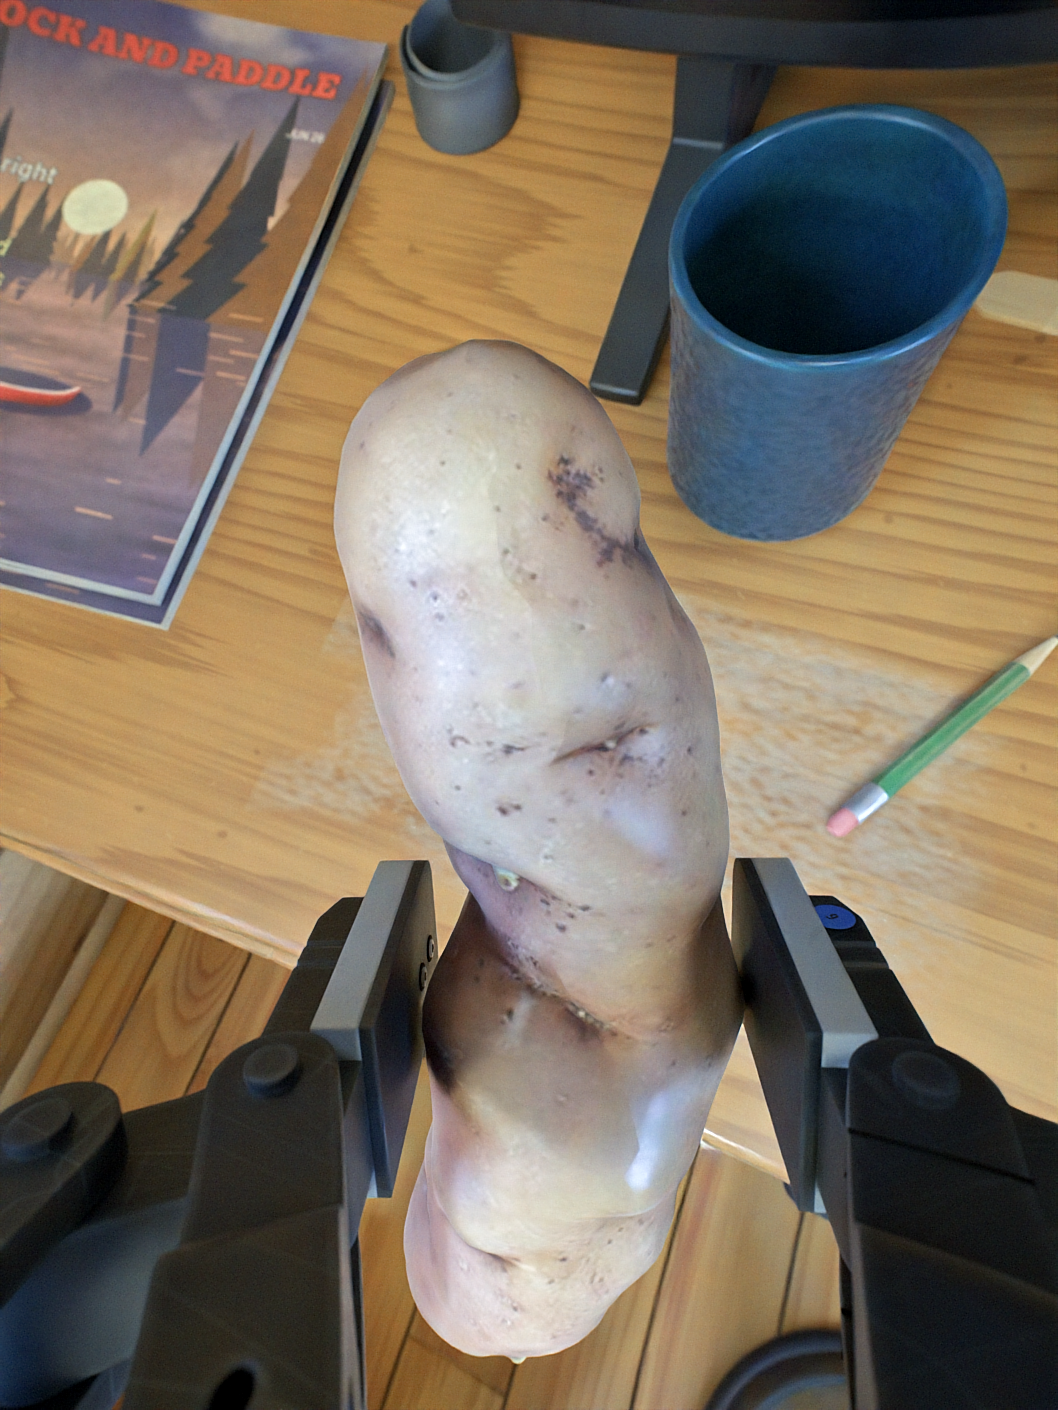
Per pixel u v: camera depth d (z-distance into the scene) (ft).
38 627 1.150
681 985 0.339
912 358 0.719
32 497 1.158
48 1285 0.250
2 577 1.164
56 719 1.102
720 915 0.374
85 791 1.065
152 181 1.306
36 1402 0.260
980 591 0.982
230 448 1.180
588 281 1.200
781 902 0.351
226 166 1.296
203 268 1.243
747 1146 0.844
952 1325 0.181
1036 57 0.928
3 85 1.391
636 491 0.313
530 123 1.303
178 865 1.017
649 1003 0.333
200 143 1.316
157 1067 2.738
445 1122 0.358
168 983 2.816
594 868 0.305
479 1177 0.343
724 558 1.040
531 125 1.302
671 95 1.278
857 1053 0.268
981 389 1.061
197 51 1.368
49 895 2.550
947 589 0.989
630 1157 0.333
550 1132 0.329
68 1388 0.263
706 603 1.025
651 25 1.003
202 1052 2.732
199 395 1.173
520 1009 0.336
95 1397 0.265
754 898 0.355
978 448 1.037
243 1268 0.196
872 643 0.981
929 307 0.828
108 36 1.397
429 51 1.295
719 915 0.372
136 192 1.303
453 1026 0.338
